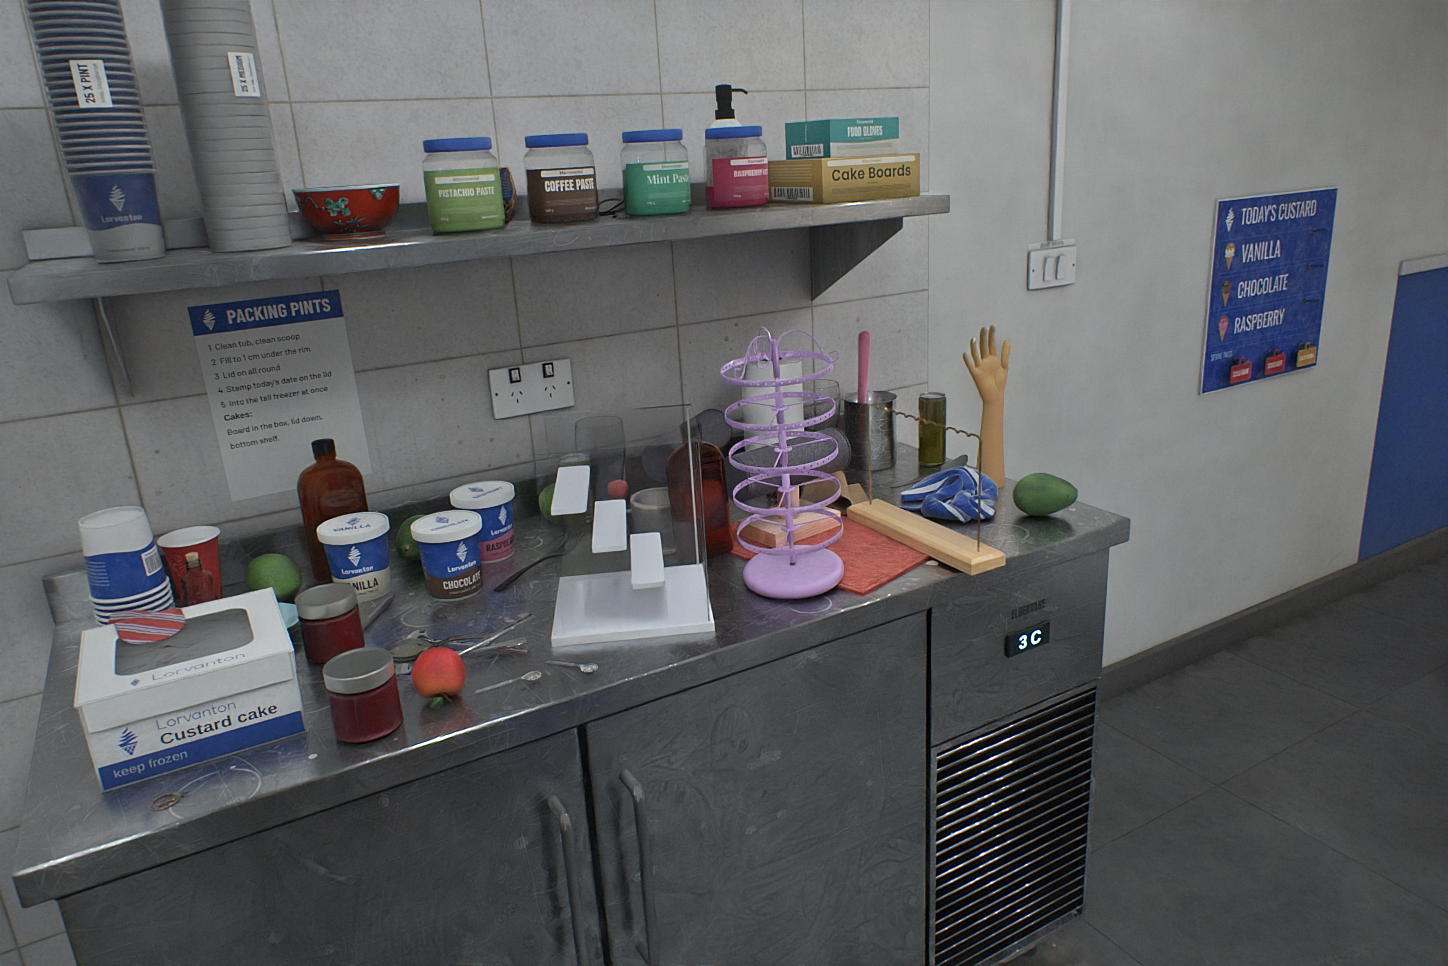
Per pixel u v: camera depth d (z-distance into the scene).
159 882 1.004
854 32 1.904
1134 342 2.507
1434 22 2.826
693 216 1.508
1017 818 1.707
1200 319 2.616
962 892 1.679
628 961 1.330
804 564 1.436
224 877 1.035
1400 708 2.665
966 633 1.512
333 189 1.355
